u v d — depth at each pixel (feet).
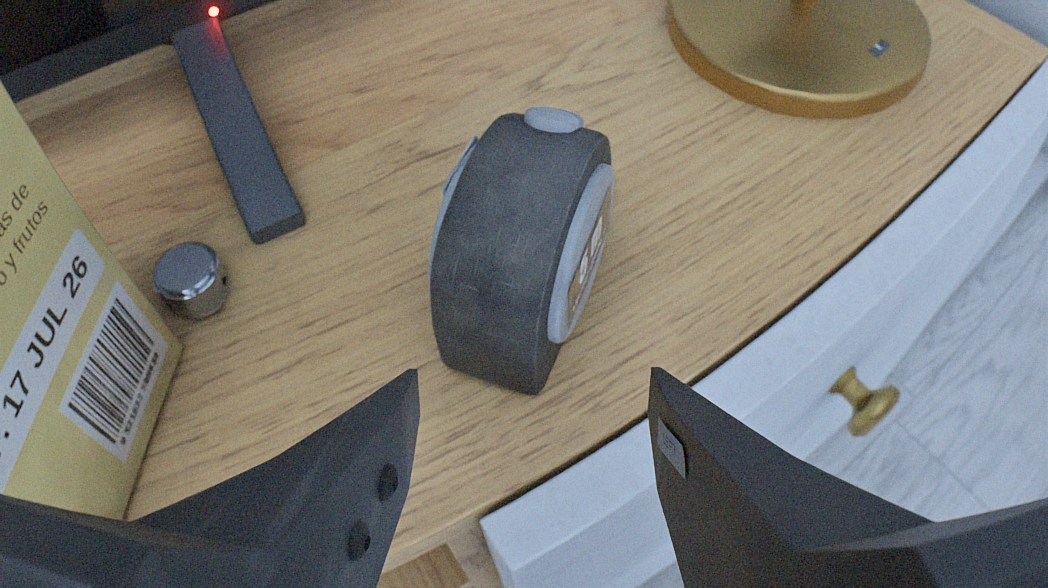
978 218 0.827
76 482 0.465
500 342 0.557
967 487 1.558
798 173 0.791
